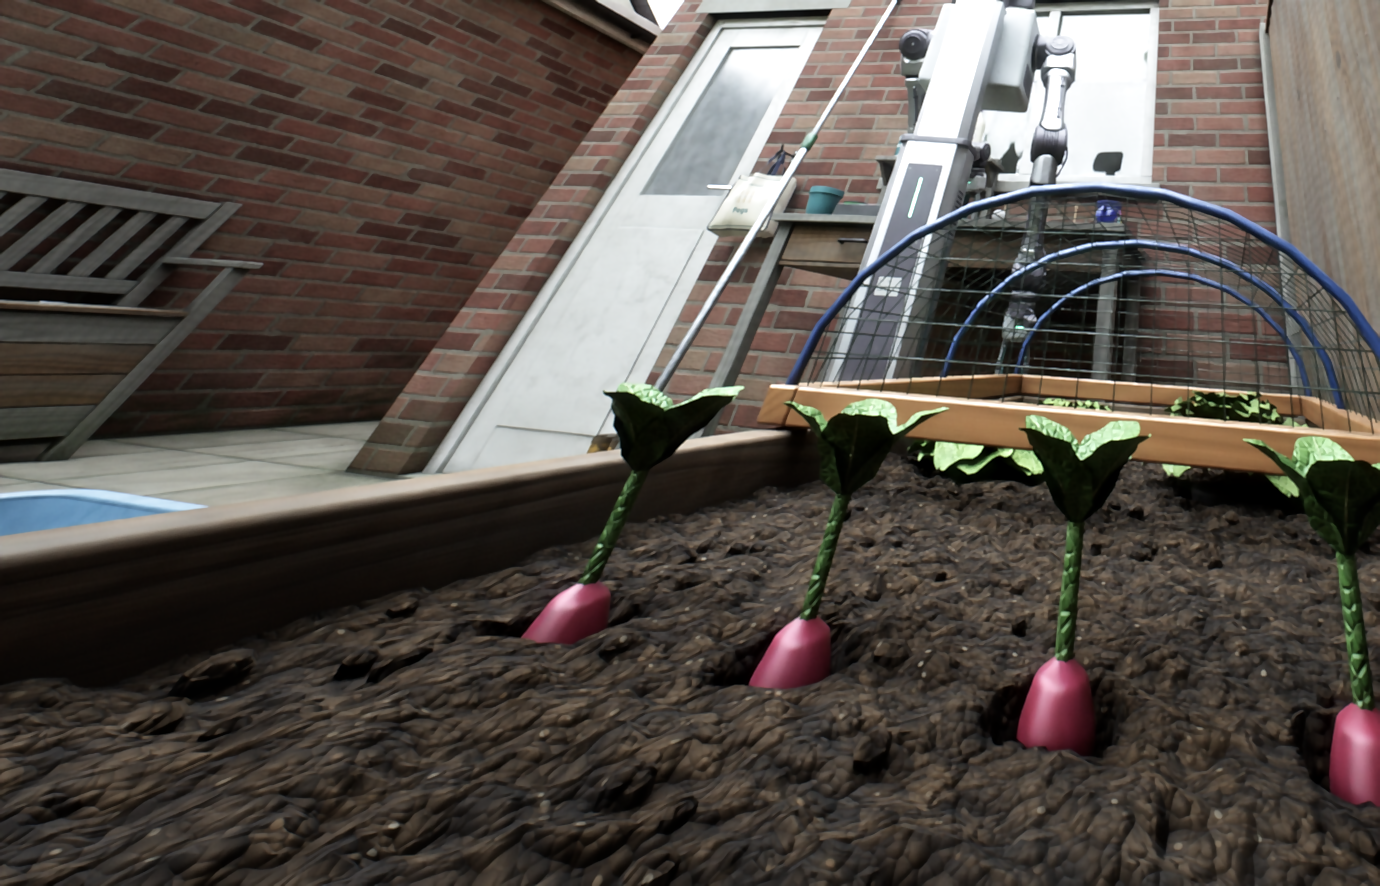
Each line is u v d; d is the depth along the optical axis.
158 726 0.160
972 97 1.282
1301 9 1.425
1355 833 0.149
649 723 0.173
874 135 2.441
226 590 0.205
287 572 0.218
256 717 0.167
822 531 0.365
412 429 1.963
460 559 0.267
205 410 2.328
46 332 1.808
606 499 0.330
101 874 0.119
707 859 0.131
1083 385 1.002
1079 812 0.150
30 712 0.160
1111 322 1.393
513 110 3.379
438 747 0.164
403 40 2.931
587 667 0.207
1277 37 1.993
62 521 0.783
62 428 1.828
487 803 0.143
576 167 2.566
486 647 0.204
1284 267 1.796
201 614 0.199
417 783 0.149
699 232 2.361
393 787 0.149
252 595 0.210
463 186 3.144
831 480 0.250
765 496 0.426
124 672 0.185
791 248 1.642
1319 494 0.217
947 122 1.232
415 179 2.958
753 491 0.432
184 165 2.300
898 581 0.290
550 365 2.109
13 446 1.940
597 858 0.132
